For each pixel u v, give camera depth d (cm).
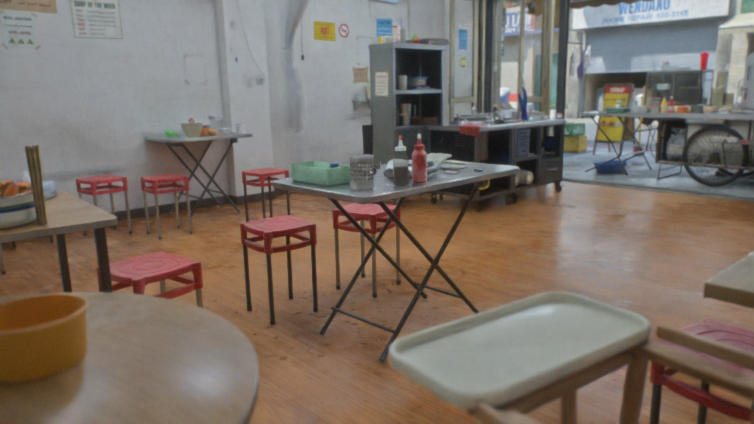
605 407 209.3
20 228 173.0
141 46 525.6
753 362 82.6
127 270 223.8
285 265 386.5
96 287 349.8
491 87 782.4
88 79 499.7
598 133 956.6
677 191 623.0
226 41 564.2
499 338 93.4
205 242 449.5
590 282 341.8
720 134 643.1
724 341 152.6
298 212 553.2
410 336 91.2
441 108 582.5
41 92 477.1
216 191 552.2
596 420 201.3
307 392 223.7
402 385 227.6
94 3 494.5
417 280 351.3
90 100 503.0
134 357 87.1
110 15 504.3
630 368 94.6
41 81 476.0
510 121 563.8
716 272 355.4
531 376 77.7
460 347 90.5
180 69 552.6
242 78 581.1
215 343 91.4
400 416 206.1
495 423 69.1
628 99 924.1
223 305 316.4
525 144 578.6
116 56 512.4
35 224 177.9
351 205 340.6
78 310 91.2
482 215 525.1
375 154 566.1
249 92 588.5
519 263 381.0
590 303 105.1
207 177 586.5
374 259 319.3
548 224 486.3
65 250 236.5
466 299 286.9
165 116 549.1
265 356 254.7
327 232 473.6
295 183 247.0
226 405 73.3
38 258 414.3
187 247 436.1
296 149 654.7
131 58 521.2
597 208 545.4
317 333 277.7
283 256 407.6
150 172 546.8
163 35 537.5
